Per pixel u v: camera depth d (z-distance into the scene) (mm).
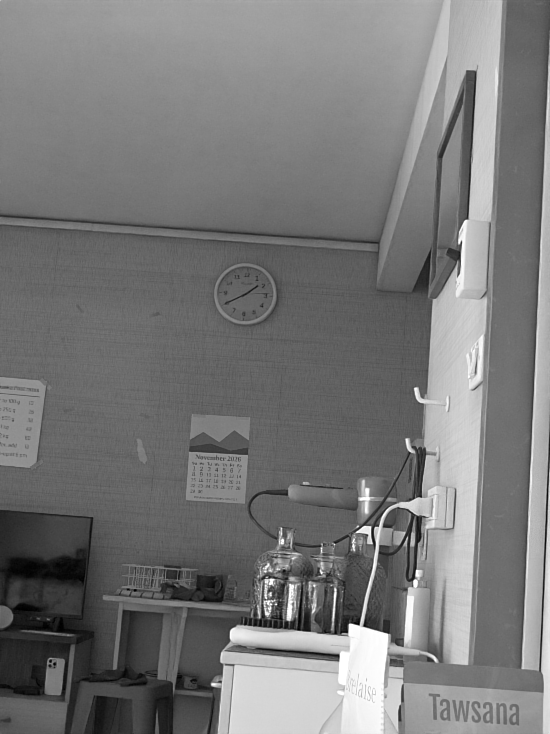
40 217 5314
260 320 5185
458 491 1994
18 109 3994
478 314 1915
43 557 4899
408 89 3562
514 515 1696
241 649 1968
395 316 5216
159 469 5128
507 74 1806
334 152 4161
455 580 1948
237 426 5151
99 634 5019
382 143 4034
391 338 5200
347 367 5184
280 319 5226
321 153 4182
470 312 2015
